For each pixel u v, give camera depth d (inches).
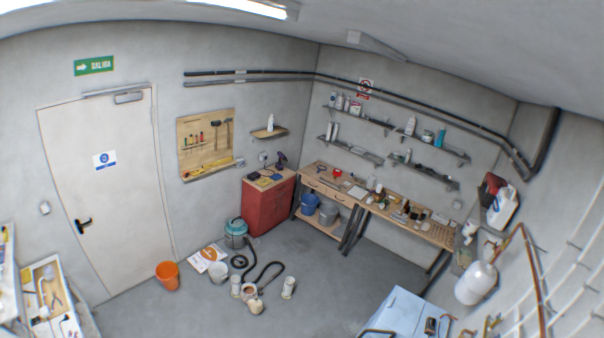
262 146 118.33
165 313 75.17
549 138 34.94
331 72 121.82
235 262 107.91
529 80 25.97
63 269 49.82
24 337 19.11
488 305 36.78
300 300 94.62
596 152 16.98
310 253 121.44
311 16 38.17
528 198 41.03
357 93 116.53
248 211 119.85
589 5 2.80
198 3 19.07
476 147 87.16
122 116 58.26
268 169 125.15
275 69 102.98
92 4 22.10
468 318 42.41
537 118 47.19
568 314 12.04
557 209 26.26
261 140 115.88
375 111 113.63
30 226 39.63
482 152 85.83
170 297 82.41
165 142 74.40
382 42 54.97
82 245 57.30
